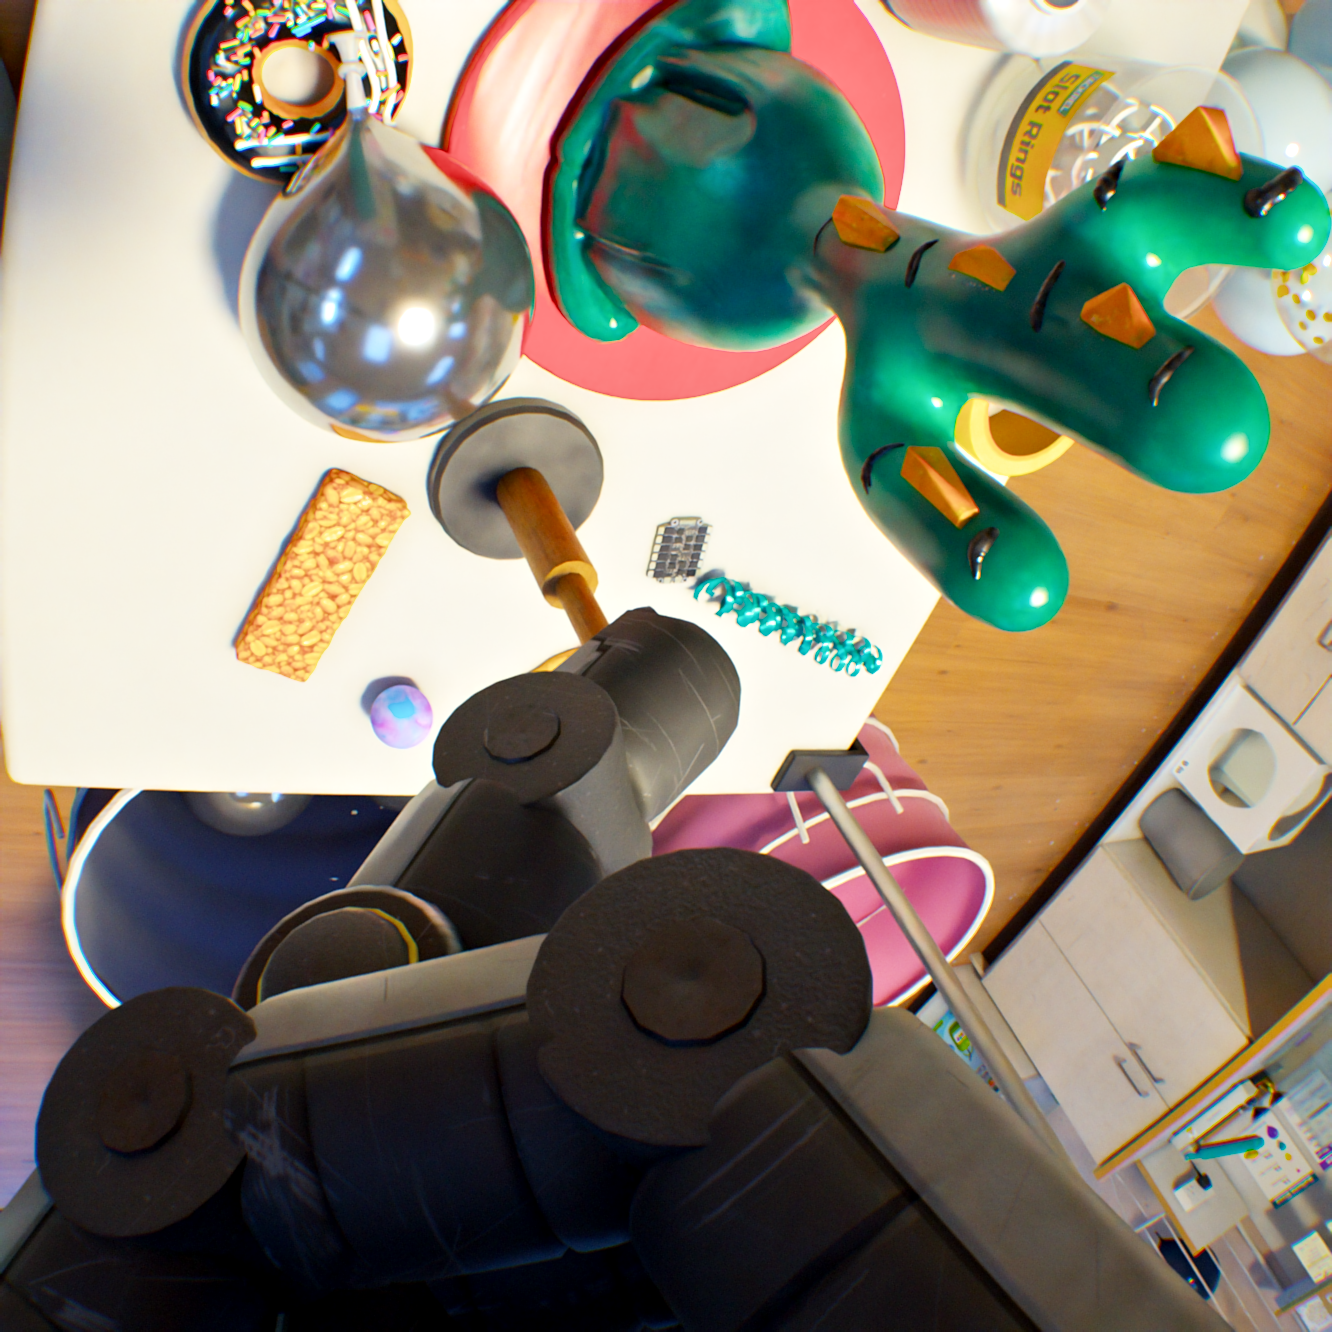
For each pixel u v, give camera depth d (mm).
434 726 574
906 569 631
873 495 263
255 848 1223
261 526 449
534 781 119
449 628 531
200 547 443
